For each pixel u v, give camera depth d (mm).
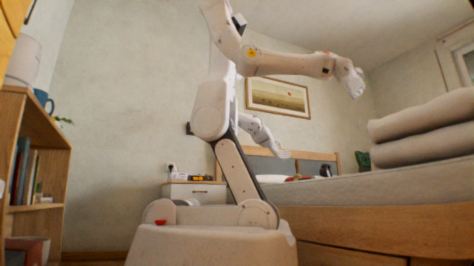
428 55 2894
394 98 3333
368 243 788
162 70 2245
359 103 3469
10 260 640
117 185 1836
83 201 1703
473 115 616
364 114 3457
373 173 850
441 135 676
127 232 1780
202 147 2223
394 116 834
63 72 1856
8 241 900
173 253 684
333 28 2818
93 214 1710
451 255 538
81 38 1984
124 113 1997
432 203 641
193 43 2472
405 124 787
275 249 624
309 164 2650
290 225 1179
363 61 3511
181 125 2189
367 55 3351
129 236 1779
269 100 2702
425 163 705
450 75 2622
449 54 2631
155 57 2247
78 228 1642
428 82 2887
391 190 769
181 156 2116
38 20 1332
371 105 3603
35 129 1032
